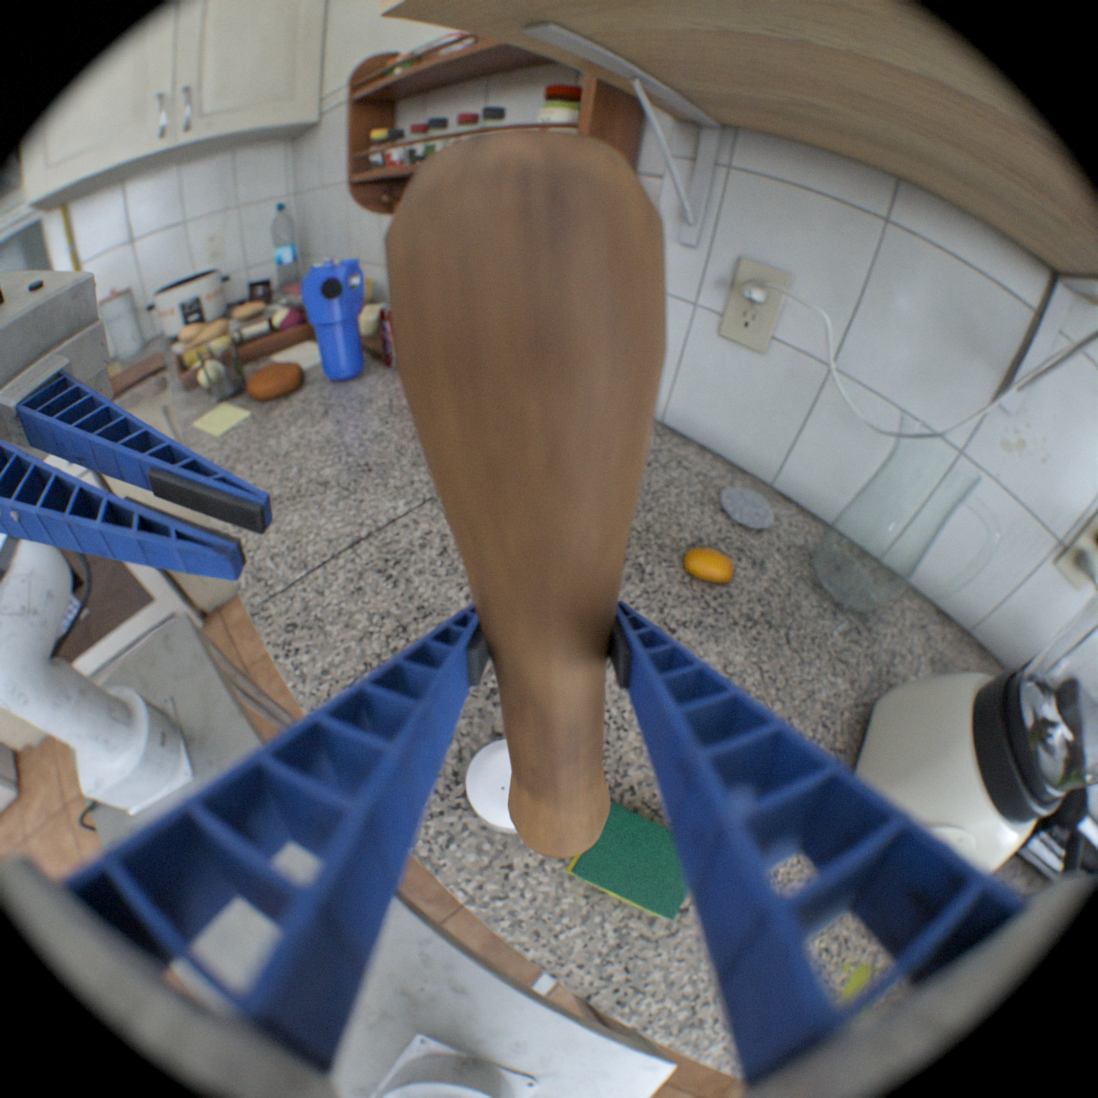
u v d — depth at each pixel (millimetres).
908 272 270
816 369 414
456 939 295
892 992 111
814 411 444
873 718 285
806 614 391
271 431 528
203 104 426
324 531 407
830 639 369
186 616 465
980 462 301
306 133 778
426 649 70
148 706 311
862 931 164
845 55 74
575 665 73
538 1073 165
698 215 396
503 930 189
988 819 121
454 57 324
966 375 275
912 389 335
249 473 460
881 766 225
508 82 410
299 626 327
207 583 1121
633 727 300
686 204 372
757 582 416
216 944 198
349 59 513
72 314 61
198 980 157
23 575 172
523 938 186
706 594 399
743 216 365
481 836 234
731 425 543
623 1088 149
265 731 996
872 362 357
